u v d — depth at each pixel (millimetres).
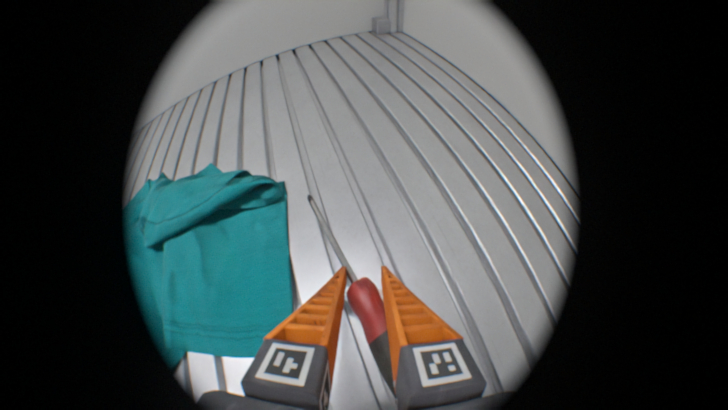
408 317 91
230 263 181
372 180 222
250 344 146
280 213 207
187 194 196
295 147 258
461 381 51
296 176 233
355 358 142
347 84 329
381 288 167
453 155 242
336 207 209
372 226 210
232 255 186
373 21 453
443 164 228
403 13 434
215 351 142
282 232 197
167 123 365
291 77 364
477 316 147
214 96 375
